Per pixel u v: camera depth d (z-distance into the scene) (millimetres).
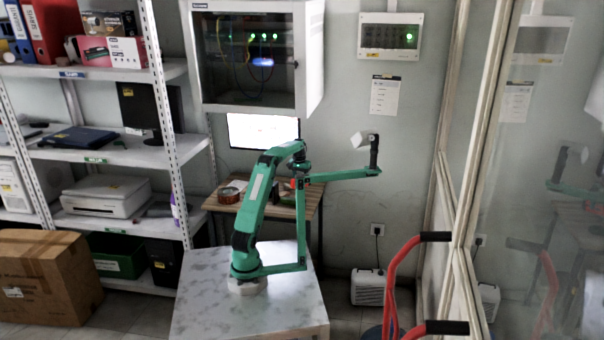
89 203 2311
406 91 2073
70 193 2336
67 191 2340
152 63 1772
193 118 2368
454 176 2238
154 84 1817
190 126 2396
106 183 2437
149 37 1721
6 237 2232
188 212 2406
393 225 2454
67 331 2270
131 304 2466
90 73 1853
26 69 1905
